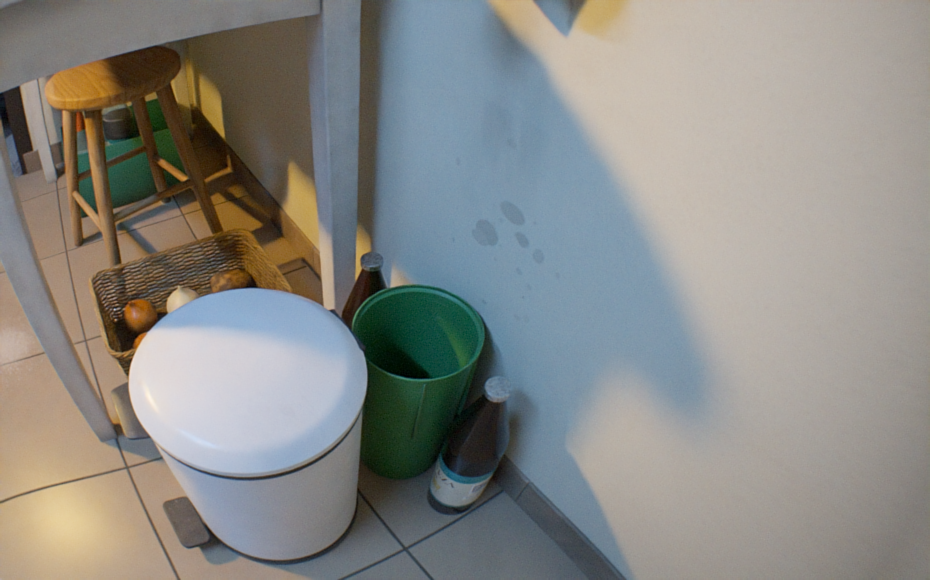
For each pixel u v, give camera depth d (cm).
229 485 44.6
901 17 22.1
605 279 48.2
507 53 52.2
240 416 45.1
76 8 47.8
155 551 61.3
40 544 59.0
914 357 25.2
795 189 27.4
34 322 61.5
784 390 30.7
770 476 33.2
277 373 48.8
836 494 30.3
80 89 91.5
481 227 64.3
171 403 46.2
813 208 26.7
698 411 38.3
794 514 32.7
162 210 138.6
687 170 36.5
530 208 55.8
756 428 33.2
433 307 72.7
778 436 31.9
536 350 60.4
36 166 156.2
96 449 76.9
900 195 23.6
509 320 63.8
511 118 54.7
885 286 25.0
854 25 23.1
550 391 59.4
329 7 63.0
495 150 58.4
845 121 24.3
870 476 28.6
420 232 76.9
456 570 60.2
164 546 62.5
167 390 47.3
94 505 66.6
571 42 44.3
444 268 73.9
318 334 54.2
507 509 69.0
